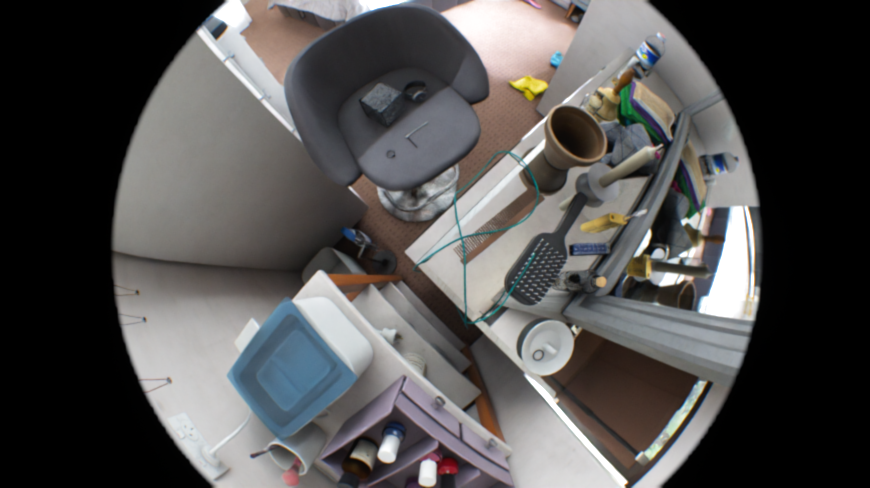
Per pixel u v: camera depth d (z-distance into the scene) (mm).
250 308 630
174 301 347
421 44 604
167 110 169
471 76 619
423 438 304
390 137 644
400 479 299
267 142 464
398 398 298
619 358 435
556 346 428
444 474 261
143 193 211
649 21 307
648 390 287
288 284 960
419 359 586
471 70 605
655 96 443
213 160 362
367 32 519
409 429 309
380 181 644
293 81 461
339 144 632
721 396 83
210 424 232
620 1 335
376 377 381
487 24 1420
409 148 641
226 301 546
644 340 221
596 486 172
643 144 421
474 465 270
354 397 378
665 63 430
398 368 382
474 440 331
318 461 363
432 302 1249
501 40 1399
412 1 1117
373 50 595
